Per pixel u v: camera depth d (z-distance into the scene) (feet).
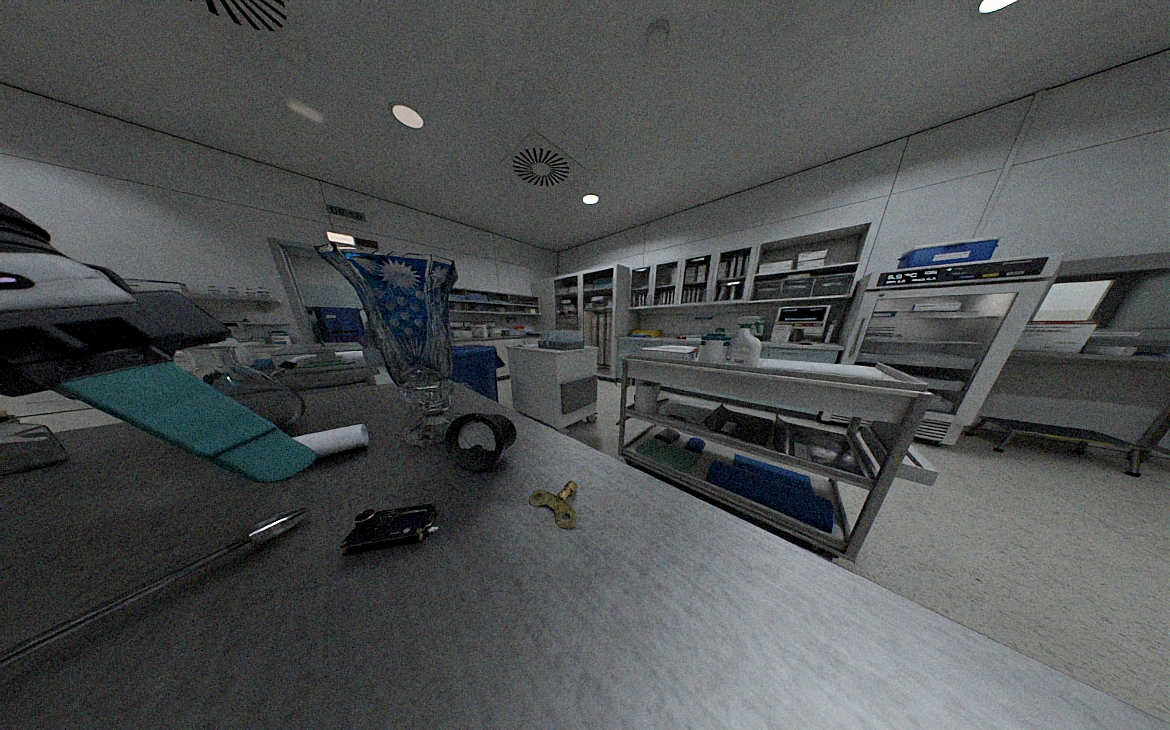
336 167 6.608
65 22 3.438
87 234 5.013
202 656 0.395
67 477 0.866
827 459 2.599
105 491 0.791
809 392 2.329
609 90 4.469
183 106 4.757
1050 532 3.029
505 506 0.718
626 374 3.819
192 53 3.835
